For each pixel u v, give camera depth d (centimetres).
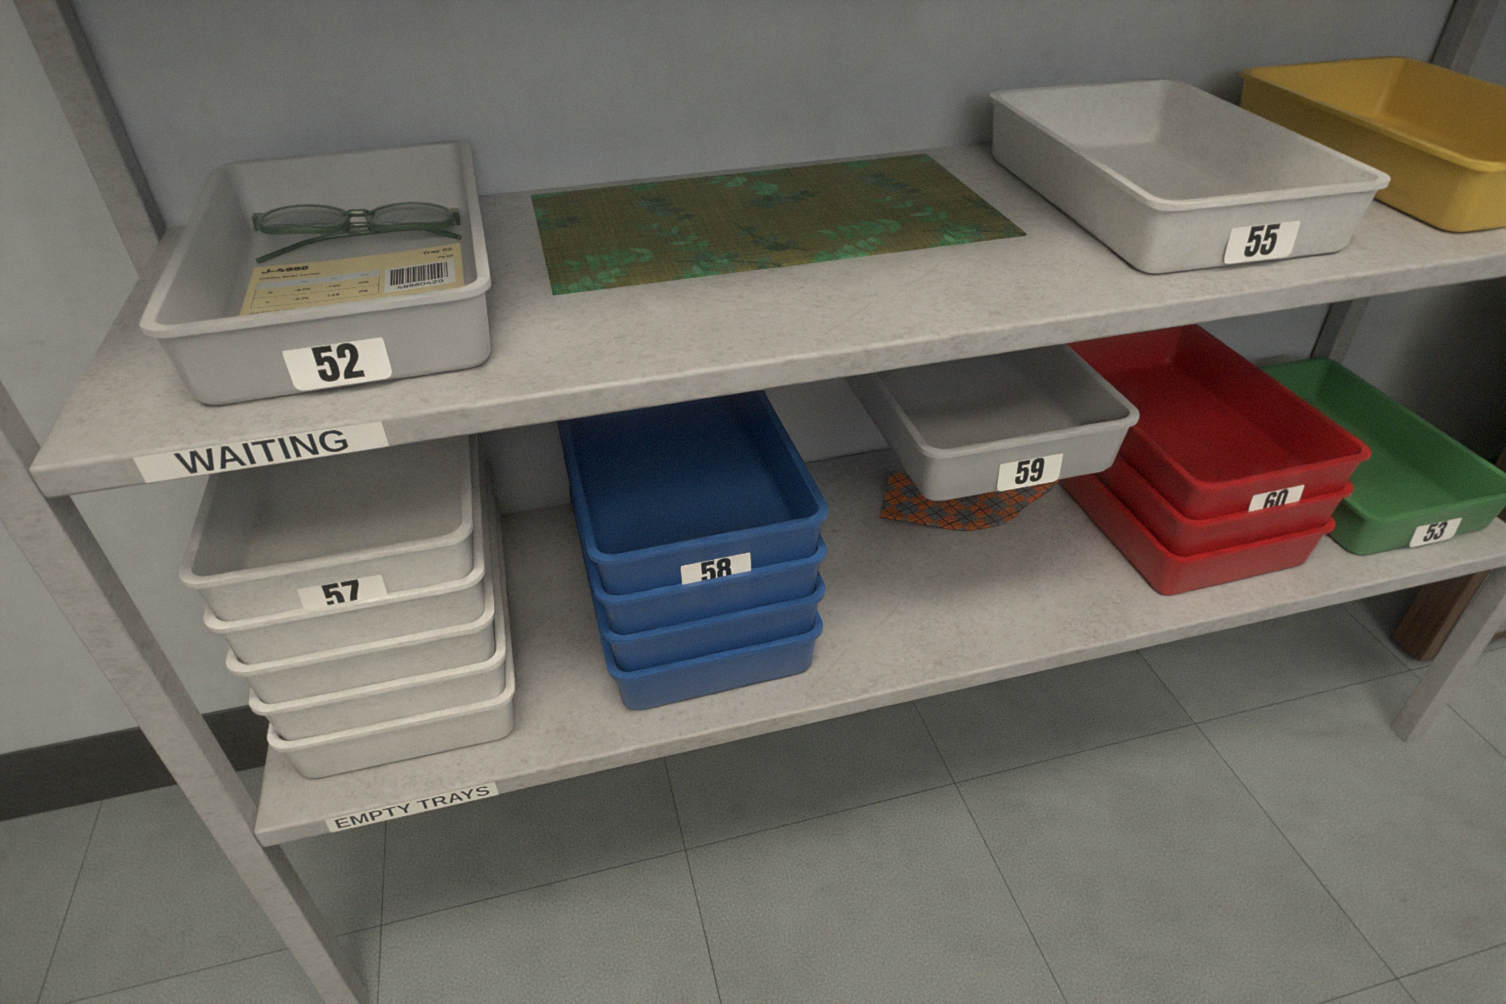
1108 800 101.8
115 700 96.0
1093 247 65.2
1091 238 66.4
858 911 92.3
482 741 71.4
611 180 77.2
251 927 91.8
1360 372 115.1
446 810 101.8
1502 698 112.0
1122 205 61.7
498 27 68.4
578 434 83.2
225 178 64.4
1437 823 99.1
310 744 65.9
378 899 93.9
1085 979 86.9
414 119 70.6
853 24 74.7
